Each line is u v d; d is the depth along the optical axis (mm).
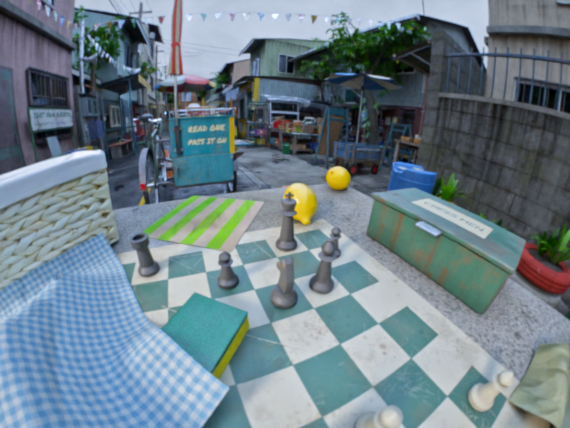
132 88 5717
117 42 4417
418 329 175
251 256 281
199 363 123
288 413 113
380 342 166
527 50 1314
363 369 143
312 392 128
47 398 50
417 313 193
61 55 2144
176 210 397
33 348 70
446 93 1682
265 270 257
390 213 291
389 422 78
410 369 138
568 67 888
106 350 122
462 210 278
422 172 1273
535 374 90
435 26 4094
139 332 151
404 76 5462
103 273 209
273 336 174
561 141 802
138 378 106
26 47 1213
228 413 110
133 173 3550
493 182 1463
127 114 6878
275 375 140
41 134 2069
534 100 1515
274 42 9008
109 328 146
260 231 342
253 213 399
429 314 190
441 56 1575
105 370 105
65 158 255
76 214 209
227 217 379
